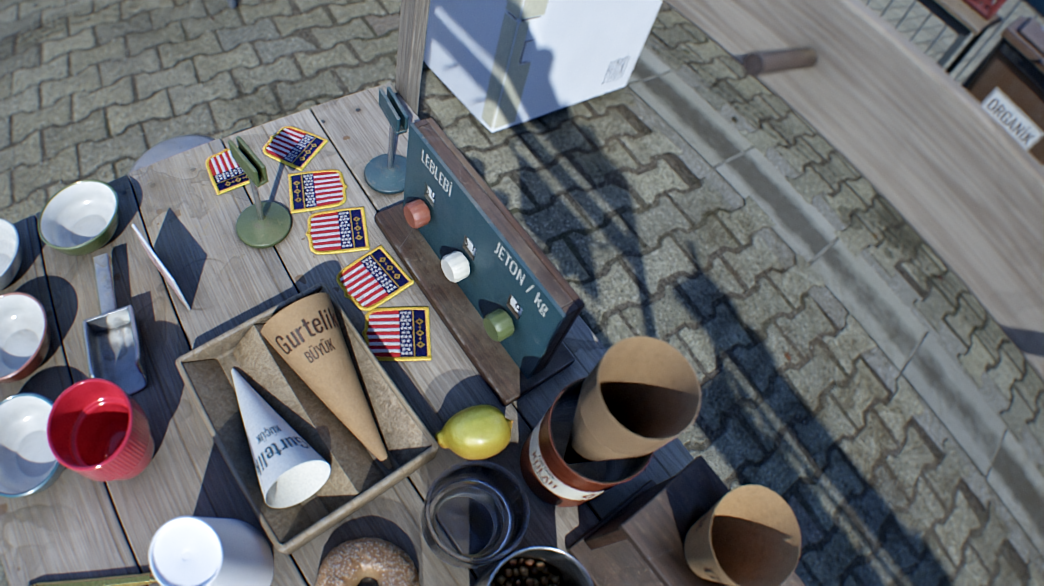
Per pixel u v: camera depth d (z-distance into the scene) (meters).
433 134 0.539
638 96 2.162
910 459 1.482
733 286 1.708
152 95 1.633
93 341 0.476
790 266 1.825
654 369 0.405
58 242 0.518
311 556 0.437
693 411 0.366
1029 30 1.593
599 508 0.519
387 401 0.508
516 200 1.704
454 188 0.518
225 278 0.565
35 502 0.389
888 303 1.842
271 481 0.407
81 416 0.401
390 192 0.672
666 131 2.075
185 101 1.645
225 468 0.459
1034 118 1.615
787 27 0.289
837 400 1.551
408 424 0.498
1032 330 0.235
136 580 0.376
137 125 1.549
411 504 0.484
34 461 0.402
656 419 0.406
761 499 0.372
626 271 1.647
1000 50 1.620
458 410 0.546
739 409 1.464
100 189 0.551
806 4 0.274
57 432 0.368
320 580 0.410
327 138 0.707
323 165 0.680
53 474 0.378
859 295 1.828
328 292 0.547
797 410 1.499
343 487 0.454
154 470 0.440
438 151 0.528
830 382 1.582
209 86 1.704
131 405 0.388
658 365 0.401
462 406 0.549
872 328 1.751
